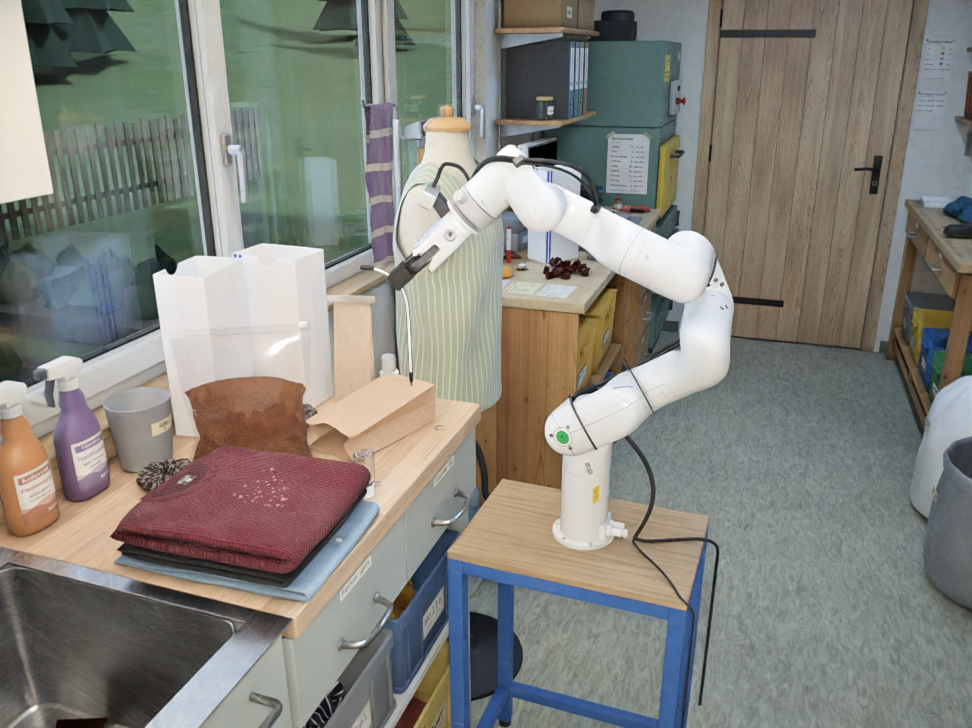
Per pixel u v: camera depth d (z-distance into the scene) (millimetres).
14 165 964
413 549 1565
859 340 4798
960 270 3060
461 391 1942
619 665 2333
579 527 1626
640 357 4143
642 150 4121
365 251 2722
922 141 4351
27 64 964
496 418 2808
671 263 1312
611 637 2447
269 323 1753
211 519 1210
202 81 1826
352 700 1434
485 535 1678
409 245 1818
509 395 2763
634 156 4144
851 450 3592
